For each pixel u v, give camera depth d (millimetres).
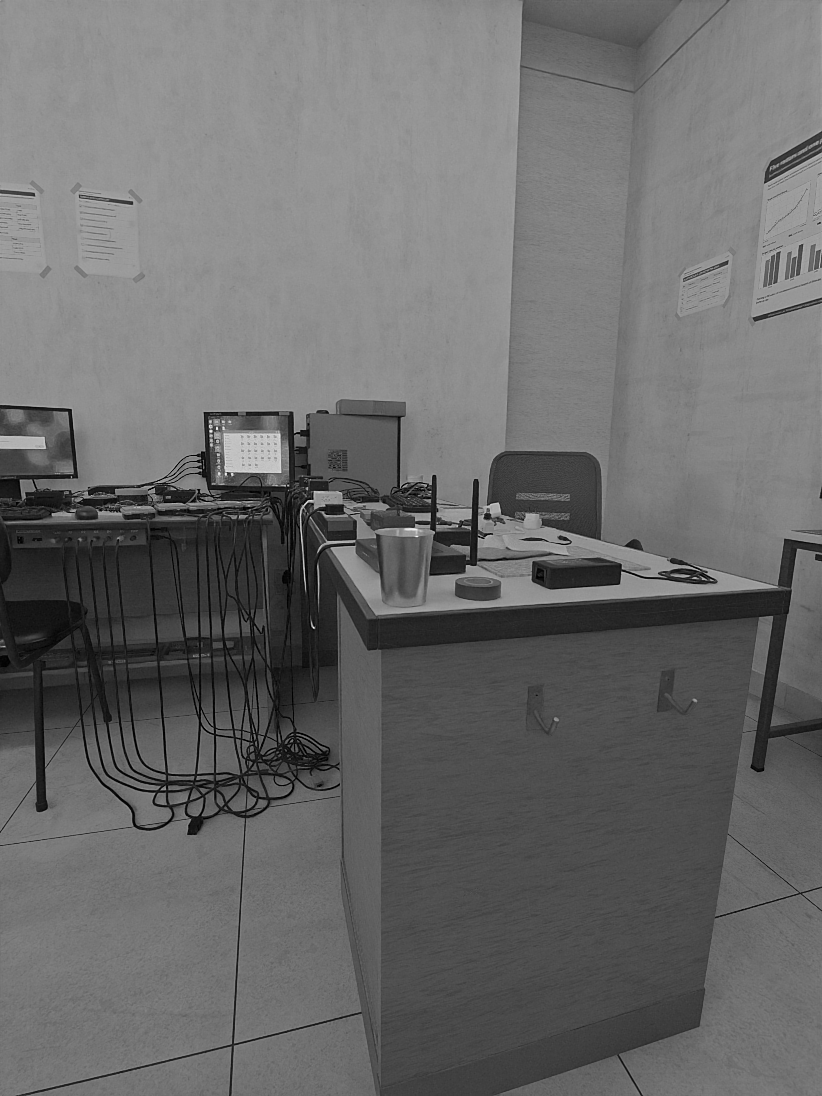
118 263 1947
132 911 1083
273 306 2114
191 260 2009
